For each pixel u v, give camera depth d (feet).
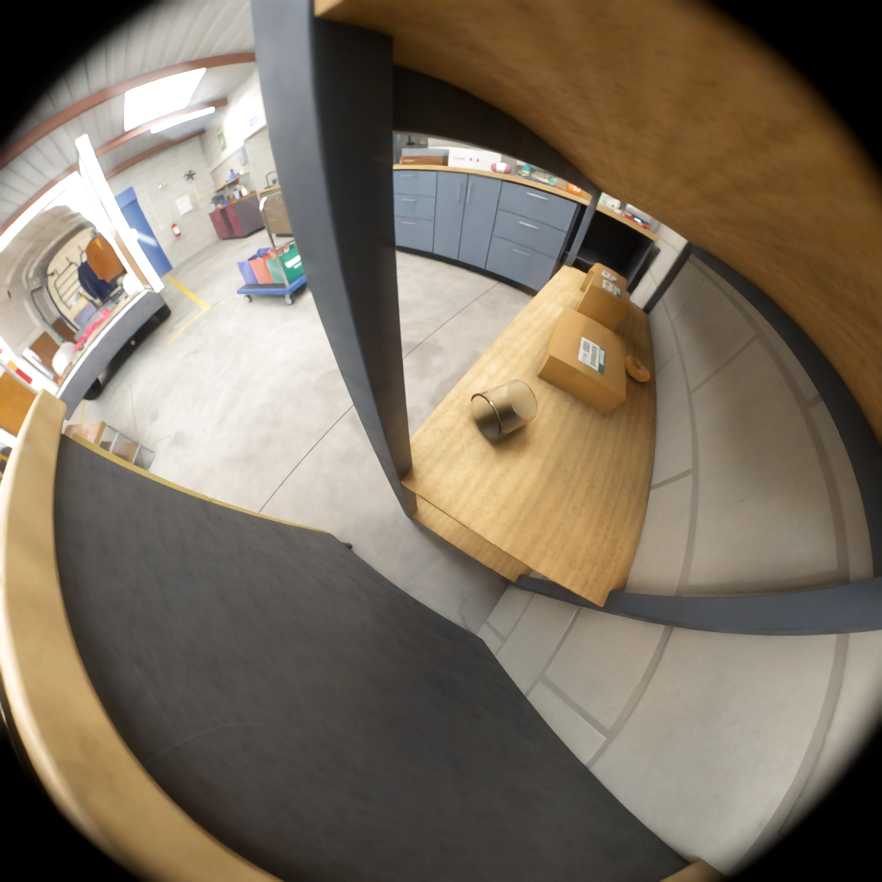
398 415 0.700
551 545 1.062
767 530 0.302
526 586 1.882
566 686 0.765
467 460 1.243
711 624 0.313
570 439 1.337
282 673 0.348
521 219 3.685
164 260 8.231
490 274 5.564
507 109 0.185
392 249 0.288
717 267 0.816
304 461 3.077
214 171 5.711
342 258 0.235
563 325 1.507
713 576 0.469
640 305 2.899
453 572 2.588
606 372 1.323
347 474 3.042
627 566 0.999
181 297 5.935
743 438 0.569
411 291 5.041
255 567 0.714
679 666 0.351
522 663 1.228
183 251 9.170
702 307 1.115
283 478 2.945
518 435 1.326
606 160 0.322
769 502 0.333
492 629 2.033
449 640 1.443
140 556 0.258
